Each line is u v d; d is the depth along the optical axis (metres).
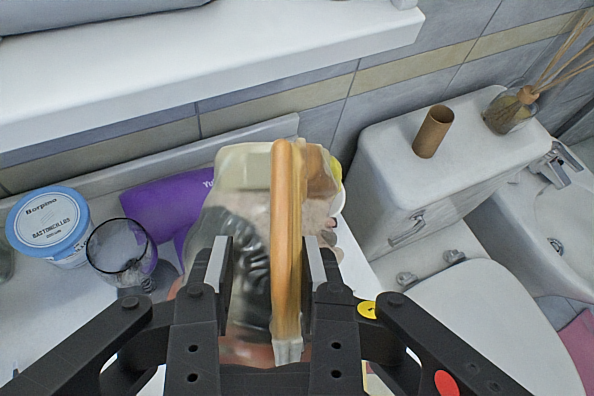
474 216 1.388
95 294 0.496
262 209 0.180
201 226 0.185
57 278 0.500
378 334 0.122
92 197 0.553
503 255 1.316
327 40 0.278
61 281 0.499
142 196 0.478
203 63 0.252
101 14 0.249
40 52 0.241
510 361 0.886
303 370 0.099
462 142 0.755
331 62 0.297
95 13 0.246
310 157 0.183
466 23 0.631
